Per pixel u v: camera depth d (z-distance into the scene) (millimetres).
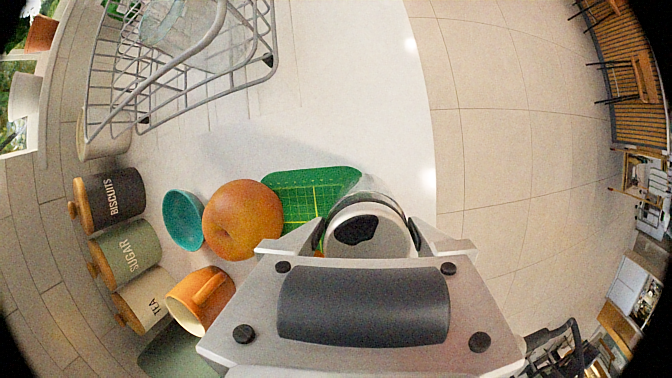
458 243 78
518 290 1047
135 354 207
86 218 150
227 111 221
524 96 815
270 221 173
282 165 221
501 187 967
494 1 688
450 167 1015
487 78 860
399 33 170
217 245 170
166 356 193
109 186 202
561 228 881
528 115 834
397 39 173
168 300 195
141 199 269
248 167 229
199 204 224
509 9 669
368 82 188
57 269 104
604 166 627
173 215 246
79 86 163
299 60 197
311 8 179
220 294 228
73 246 159
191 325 206
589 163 707
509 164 930
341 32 181
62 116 135
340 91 195
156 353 192
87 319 132
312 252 114
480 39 808
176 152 247
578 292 861
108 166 273
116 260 192
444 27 845
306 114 206
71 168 173
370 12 170
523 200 943
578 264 847
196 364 195
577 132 713
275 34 171
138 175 269
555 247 915
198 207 219
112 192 206
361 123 198
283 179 221
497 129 910
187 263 290
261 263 73
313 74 196
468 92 909
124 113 243
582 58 507
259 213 166
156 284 270
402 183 202
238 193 165
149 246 269
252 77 210
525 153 888
